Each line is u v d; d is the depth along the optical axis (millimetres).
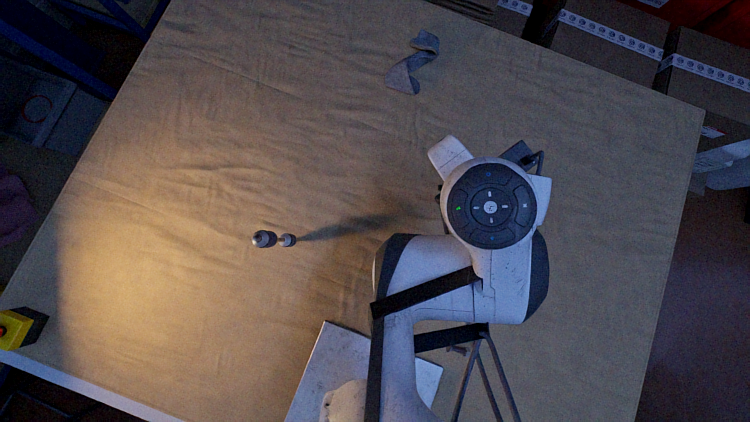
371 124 769
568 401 695
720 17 1039
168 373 663
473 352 288
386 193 745
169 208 714
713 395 1407
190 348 673
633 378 710
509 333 711
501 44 820
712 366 1426
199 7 792
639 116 809
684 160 797
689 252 1501
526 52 820
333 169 747
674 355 1425
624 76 969
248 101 762
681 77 978
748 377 1427
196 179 727
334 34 800
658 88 1003
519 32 1018
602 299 733
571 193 768
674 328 1443
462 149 409
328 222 728
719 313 1464
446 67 802
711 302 1470
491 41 820
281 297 698
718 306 1469
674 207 776
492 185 219
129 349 666
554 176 773
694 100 968
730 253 1511
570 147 786
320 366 669
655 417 1380
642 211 770
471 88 797
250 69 774
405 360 210
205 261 701
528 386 696
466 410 682
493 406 269
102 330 669
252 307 691
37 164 1244
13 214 1211
